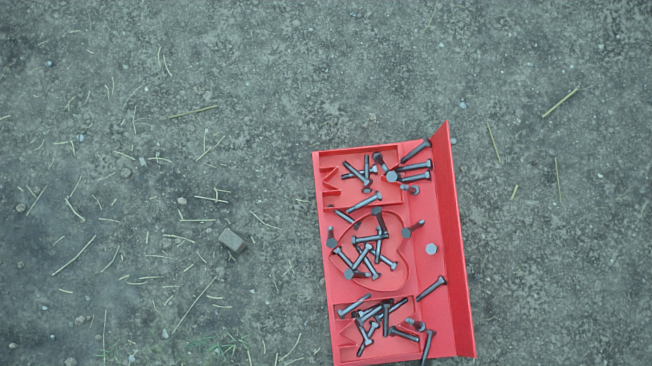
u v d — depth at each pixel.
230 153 2.273
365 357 2.210
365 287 2.190
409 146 2.260
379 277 2.229
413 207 2.246
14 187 2.265
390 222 2.243
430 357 2.207
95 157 2.273
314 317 2.229
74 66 2.297
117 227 2.255
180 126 2.280
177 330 2.227
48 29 2.307
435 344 2.206
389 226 2.242
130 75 2.294
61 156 2.274
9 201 2.261
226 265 2.242
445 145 2.086
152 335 2.226
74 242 2.251
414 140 2.258
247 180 2.266
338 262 2.234
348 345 2.170
